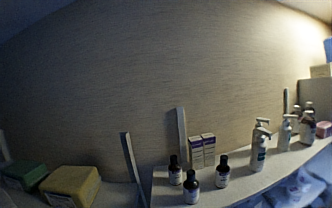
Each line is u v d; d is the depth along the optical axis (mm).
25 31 362
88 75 378
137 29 378
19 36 362
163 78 384
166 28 380
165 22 380
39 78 372
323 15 354
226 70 387
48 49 371
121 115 383
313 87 305
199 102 387
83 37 374
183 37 382
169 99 385
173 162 269
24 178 189
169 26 380
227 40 385
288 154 227
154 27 379
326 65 244
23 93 371
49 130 378
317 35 398
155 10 378
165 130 387
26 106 373
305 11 387
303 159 176
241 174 240
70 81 377
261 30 387
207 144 319
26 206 144
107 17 375
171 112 386
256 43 388
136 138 386
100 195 269
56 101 377
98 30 375
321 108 267
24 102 372
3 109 367
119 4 374
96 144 384
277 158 236
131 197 274
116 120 383
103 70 379
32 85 372
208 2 381
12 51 362
